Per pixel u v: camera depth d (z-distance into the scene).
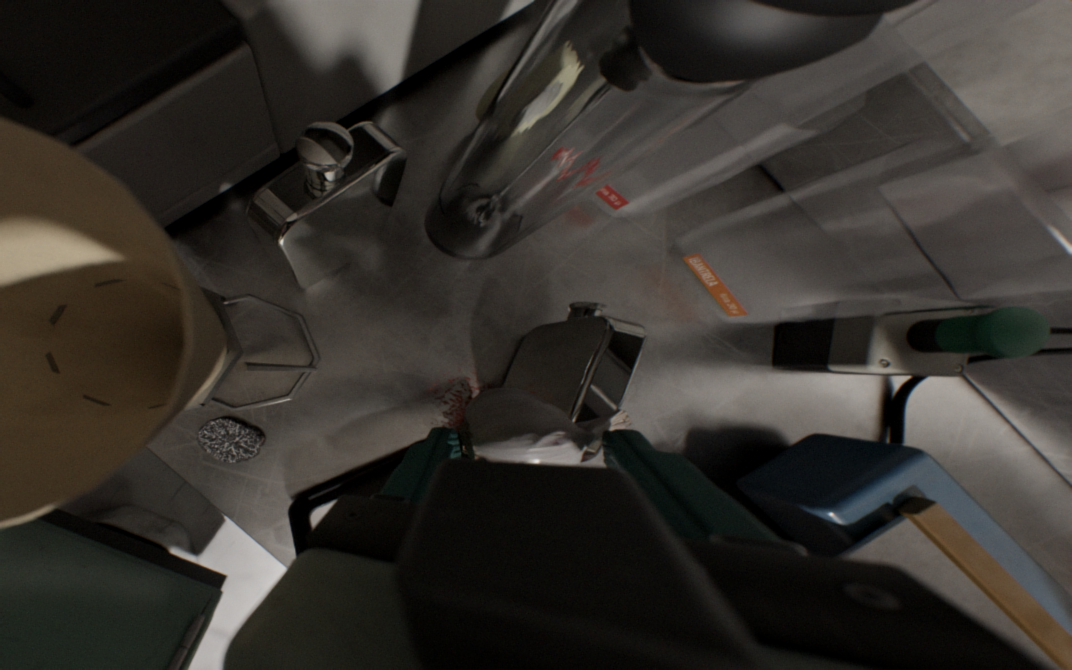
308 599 0.056
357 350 0.238
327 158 0.110
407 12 0.174
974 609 0.190
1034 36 0.152
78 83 0.131
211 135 0.174
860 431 0.253
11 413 0.089
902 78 0.176
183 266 0.058
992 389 0.247
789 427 0.251
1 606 0.234
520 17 0.234
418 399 0.241
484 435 0.131
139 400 0.119
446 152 0.235
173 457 0.236
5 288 0.093
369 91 0.212
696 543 0.056
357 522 0.077
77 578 0.277
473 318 0.240
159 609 0.280
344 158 0.111
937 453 0.255
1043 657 0.192
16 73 0.130
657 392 0.246
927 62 0.174
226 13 0.132
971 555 0.187
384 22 0.171
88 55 0.131
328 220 0.143
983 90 0.170
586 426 0.137
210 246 0.232
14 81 0.130
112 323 0.129
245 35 0.142
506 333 0.241
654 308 0.244
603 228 0.241
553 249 0.240
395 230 0.236
